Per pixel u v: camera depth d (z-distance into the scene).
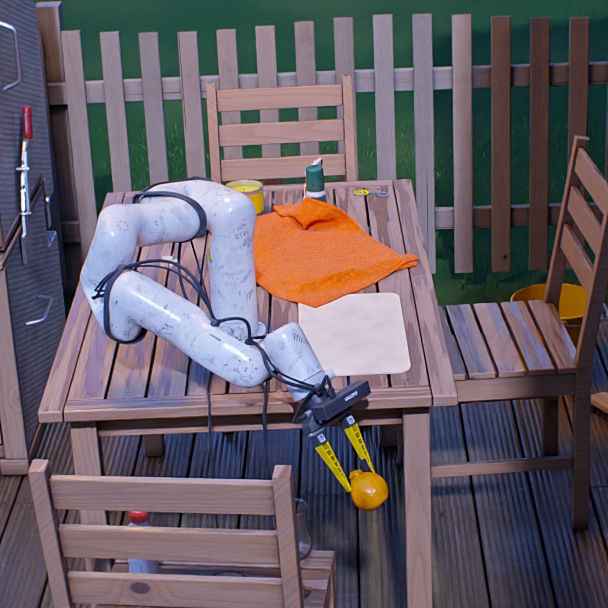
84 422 3.191
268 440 4.576
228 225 3.275
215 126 4.743
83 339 3.450
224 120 5.347
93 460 3.223
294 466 4.430
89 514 3.270
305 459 4.463
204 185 3.349
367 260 3.776
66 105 5.387
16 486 4.390
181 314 3.023
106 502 2.625
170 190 3.285
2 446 4.421
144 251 3.905
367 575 3.911
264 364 2.967
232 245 3.299
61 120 5.406
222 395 3.161
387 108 5.322
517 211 5.469
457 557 3.967
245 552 2.647
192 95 5.317
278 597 2.691
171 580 2.699
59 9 5.288
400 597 3.816
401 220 4.026
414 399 3.123
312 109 5.328
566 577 3.864
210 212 3.291
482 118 7.353
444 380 3.180
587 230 3.930
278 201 4.196
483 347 4.011
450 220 5.485
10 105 4.389
